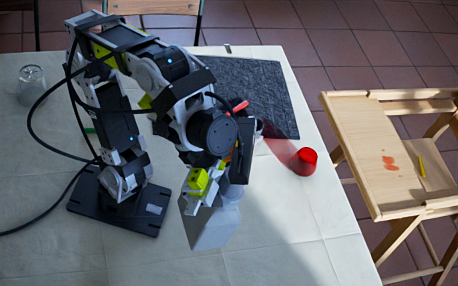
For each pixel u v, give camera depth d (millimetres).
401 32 3189
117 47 826
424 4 3466
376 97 1630
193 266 1148
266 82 1537
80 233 1135
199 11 1841
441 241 2282
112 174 1053
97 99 984
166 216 1209
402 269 2152
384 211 1372
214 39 2756
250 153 873
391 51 3040
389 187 1425
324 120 2573
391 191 1418
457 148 2671
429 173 1732
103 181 1118
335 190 1358
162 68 784
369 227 2247
